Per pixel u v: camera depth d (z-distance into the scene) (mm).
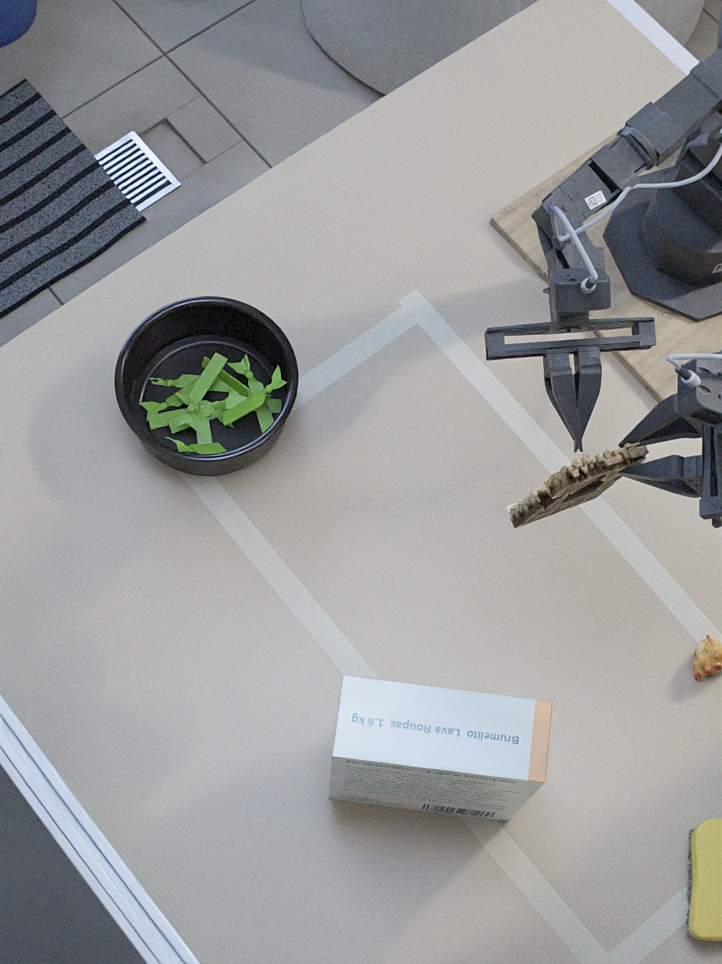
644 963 1478
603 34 1893
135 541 1626
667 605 1616
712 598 1621
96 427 1673
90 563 1616
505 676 1583
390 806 1522
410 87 1852
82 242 2579
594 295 1209
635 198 1772
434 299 1743
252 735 1553
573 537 1642
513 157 1818
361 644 1592
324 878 1502
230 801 1528
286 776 1539
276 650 1587
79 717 1554
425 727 1309
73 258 2567
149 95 2703
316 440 1675
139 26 2763
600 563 1632
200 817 1521
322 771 1542
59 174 2627
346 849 1513
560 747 1557
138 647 1584
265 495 1650
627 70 1873
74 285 2556
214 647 1586
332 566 1622
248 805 1527
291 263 1755
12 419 1674
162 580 1611
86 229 2588
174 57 2736
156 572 1614
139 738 1548
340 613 1603
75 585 1606
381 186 1797
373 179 1800
